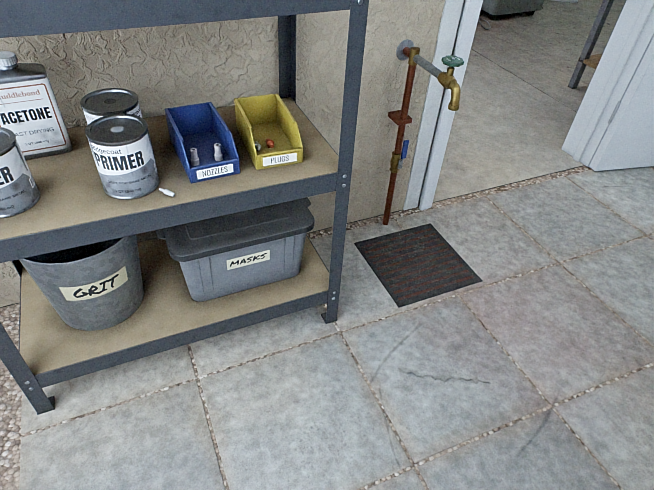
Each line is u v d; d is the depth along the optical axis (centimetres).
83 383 124.3
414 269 159.7
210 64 120.5
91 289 108.2
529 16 360.6
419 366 132.4
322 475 110.0
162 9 73.1
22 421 116.4
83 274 104.3
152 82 117.8
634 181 204.5
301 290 131.9
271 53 124.9
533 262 165.2
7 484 106.4
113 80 114.1
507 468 113.2
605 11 243.6
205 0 74.6
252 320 127.6
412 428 119.1
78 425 116.2
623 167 209.2
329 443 115.5
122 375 126.4
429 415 121.9
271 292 130.8
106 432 115.2
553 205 189.7
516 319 146.2
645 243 175.2
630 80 186.0
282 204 127.0
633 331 145.0
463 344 138.5
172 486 107.0
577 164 212.4
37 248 89.9
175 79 119.5
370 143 156.7
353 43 88.6
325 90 137.9
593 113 202.7
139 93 118.2
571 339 141.7
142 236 144.7
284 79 129.0
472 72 281.4
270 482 108.4
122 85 115.6
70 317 115.2
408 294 151.5
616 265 165.9
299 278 135.2
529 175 204.5
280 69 126.8
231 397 123.1
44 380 111.7
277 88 131.6
